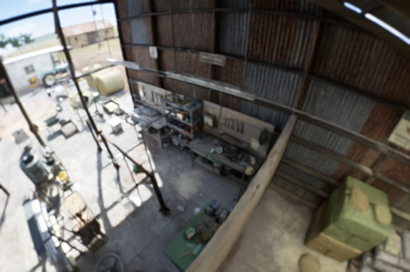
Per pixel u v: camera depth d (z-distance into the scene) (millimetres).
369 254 2061
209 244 1217
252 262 2697
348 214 1923
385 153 1957
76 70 14066
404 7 393
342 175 2781
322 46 2065
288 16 2140
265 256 2766
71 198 3362
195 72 3882
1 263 2006
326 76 2239
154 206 3671
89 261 2561
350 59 1891
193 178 4328
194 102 4096
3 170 4124
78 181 4105
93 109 7386
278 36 2387
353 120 2254
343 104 2251
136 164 3019
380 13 1149
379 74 1710
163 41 3951
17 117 7184
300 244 2872
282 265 2594
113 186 4058
